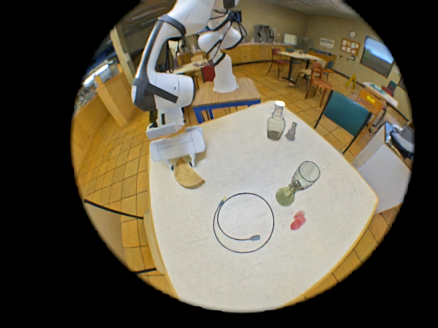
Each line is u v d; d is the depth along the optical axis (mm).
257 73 3346
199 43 496
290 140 451
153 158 331
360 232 182
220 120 561
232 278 164
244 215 283
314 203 283
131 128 1863
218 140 473
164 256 186
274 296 119
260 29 3496
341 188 297
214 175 369
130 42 3120
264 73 3338
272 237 236
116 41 1240
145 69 175
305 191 313
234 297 124
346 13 1769
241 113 591
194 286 138
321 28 3568
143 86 179
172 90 240
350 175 321
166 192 325
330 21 2906
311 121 1673
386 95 1042
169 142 345
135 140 1597
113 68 2206
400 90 1670
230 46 550
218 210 293
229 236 242
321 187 313
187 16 165
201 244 226
